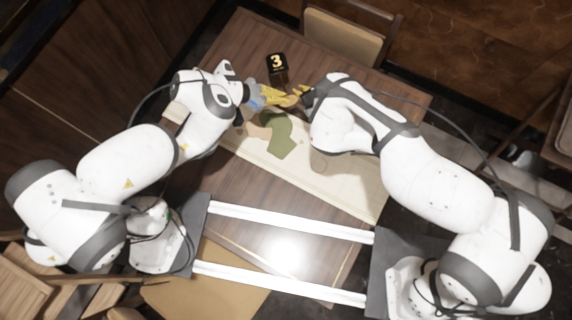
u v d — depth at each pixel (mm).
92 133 1898
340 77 773
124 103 2022
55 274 1434
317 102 788
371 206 1343
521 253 582
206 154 950
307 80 1491
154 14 1893
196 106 871
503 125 2220
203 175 1387
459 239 628
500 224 598
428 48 1985
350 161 1394
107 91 1848
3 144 1443
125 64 1874
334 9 2091
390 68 2288
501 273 575
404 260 1228
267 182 1376
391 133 666
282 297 1966
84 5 1476
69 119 1702
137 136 669
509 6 1528
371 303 1211
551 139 1429
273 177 1381
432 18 1790
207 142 915
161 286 1536
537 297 622
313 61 1515
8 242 1725
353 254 1300
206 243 1581
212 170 1392
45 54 1420
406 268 1154
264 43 1542
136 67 1967
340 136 802
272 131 1425
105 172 603
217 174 1387
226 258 1563
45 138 1625
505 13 1566
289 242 1314
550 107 1914
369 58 1640
